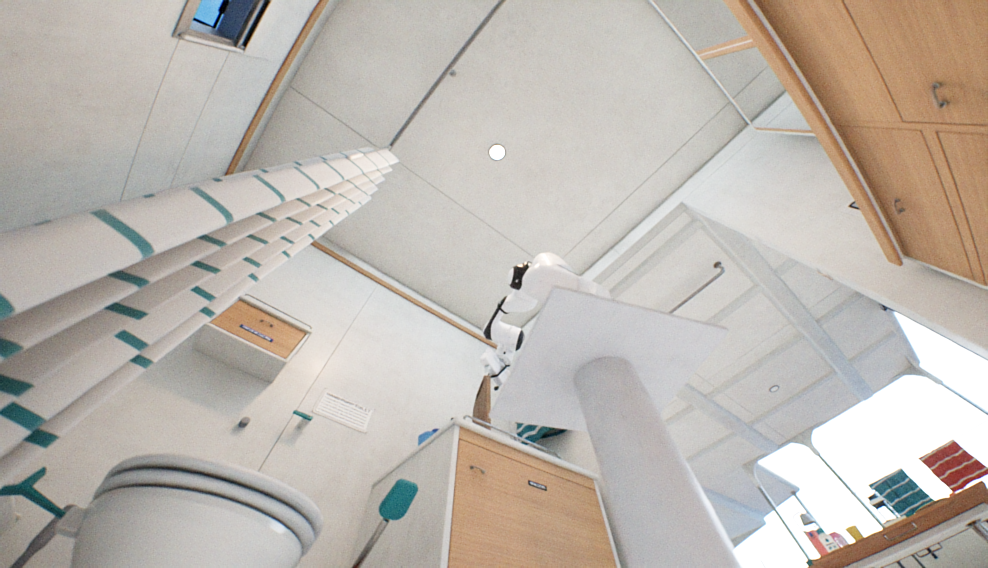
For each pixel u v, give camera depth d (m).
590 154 1.753
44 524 0.516
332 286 1.622
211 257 0.601
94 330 0.387
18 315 0.297
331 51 1.443
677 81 1.594
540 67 1.535
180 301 0.558
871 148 0.569
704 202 1.603
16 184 0.697
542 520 0.800
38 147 0.694
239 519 0.408
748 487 3.790
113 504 0.375
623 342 0.562
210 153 1.333
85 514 0.385
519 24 1.442
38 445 0.332
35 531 0.501
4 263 0.260
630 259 2.086
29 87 0.596
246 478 0.432
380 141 1.655
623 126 1.691
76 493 0.580
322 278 1.617
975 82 0.340
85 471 0.614
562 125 1.673
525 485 0.858
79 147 0.794
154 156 1.064
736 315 2.376
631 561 0.331
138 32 0.731
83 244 0.327
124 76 0.778
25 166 0.692
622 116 1.666
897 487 2.460
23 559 0.428
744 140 1.647
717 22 1.037
